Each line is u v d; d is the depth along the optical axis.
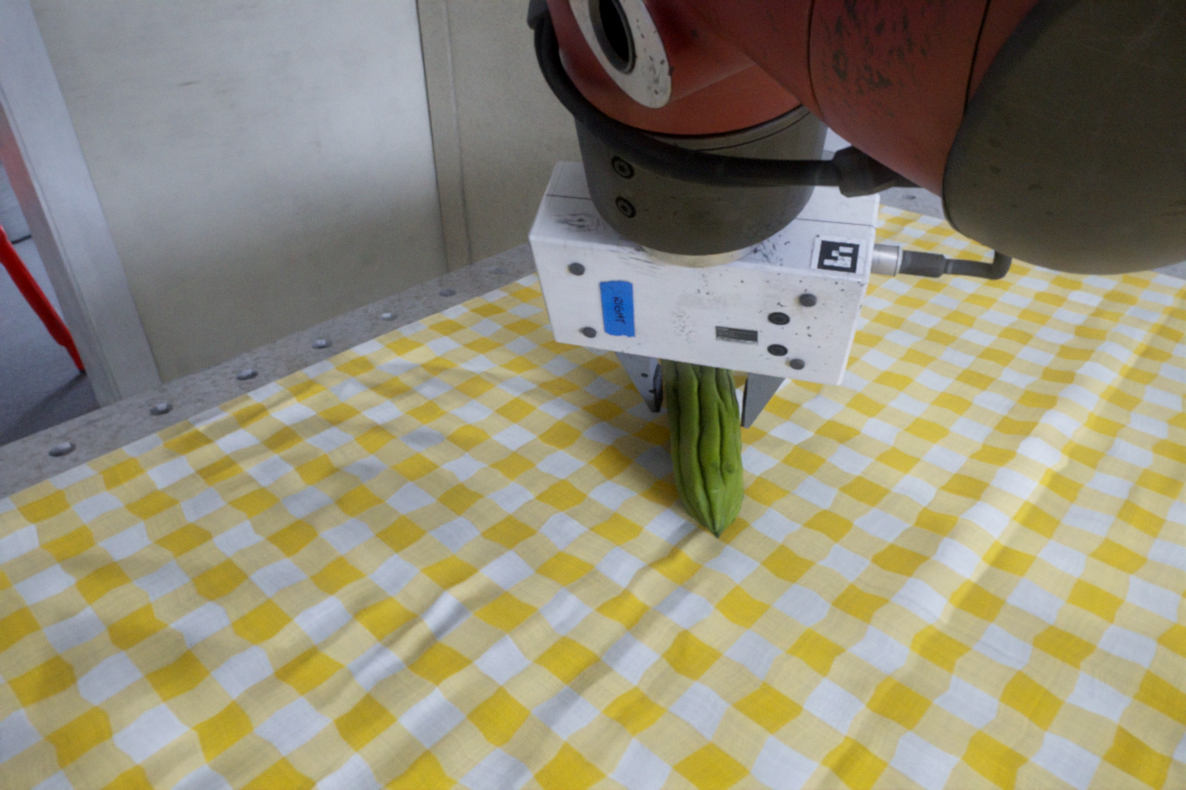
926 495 0.398
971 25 0.101
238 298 1.437
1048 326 0.539
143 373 1.348
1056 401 0.460
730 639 0.325
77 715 0.299
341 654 0.320
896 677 0.310
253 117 1.343
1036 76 0.094
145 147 1.243
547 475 0.412
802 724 0.294
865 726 0.293
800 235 0.301
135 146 1.233
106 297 1.264
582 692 0.305
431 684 0.308
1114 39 0.084
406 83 1.523
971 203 0.122
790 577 0.353
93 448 0.434
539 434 0.441
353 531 0.378
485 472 0.414
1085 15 0.084
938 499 0.395
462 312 0.560
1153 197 0.103
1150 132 0.092
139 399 0.473
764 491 0.401
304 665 0.316
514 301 0.573
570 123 1.342
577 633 0.328
